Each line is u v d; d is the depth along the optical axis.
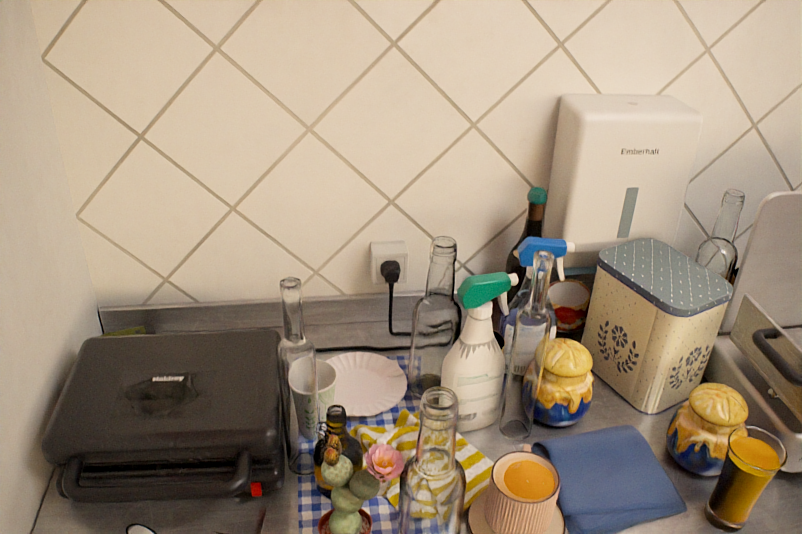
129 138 1.058
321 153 1.114
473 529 0.857
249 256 1.200
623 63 1.090
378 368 1.142
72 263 1.091
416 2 1.002
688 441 0.921
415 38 1.031
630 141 1.046
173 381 0.932
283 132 1.087
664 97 1.111
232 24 0.986
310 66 1.035
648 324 1.008
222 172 1.110
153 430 0.846
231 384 0.930
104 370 0.948
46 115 0.993
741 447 0.825
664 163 1.074
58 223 1.034
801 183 1.260
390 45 1.033
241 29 0.992
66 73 0.990
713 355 1.080
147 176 1.097
